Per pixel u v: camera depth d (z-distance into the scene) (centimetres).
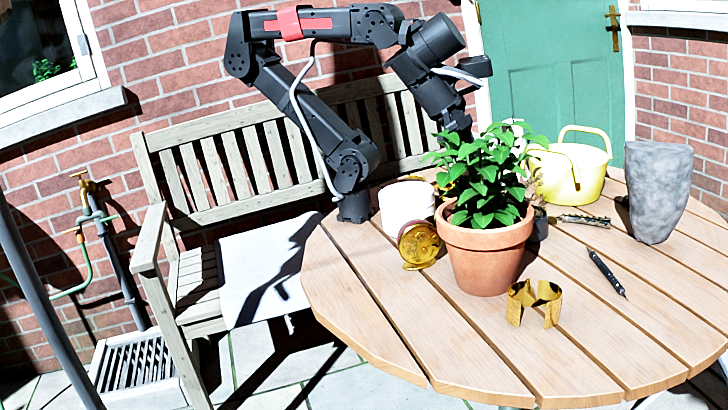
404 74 60.9
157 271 116.6
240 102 155.8
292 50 150.2
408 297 54.0
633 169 43.6
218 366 168.9
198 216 161.4
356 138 74.9
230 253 150.5
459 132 61.7
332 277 63.3
